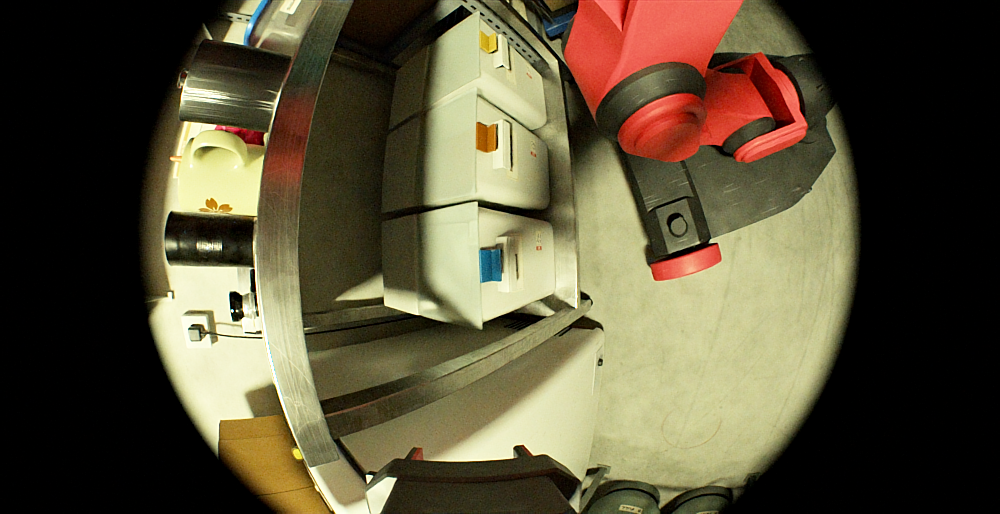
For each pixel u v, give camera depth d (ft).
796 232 1.346
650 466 1.928
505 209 2.434
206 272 1.183
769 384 1.308
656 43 0.501
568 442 1.723
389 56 2.477
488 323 2.888
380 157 2.707
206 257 0.811
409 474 0.291
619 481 2.106
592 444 2.457
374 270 2.590
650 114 0.653
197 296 1.075
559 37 3.004
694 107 0.606
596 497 2.223
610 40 0.582
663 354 2.152
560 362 1.743
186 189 0.470
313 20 0.554
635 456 2.085
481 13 1.968
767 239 1.571
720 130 1.057
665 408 2.020
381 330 2.570
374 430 0.886
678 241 1.629
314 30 0.568
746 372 1.532
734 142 1.117
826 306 0.995
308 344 1.895
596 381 2.235
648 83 0.614
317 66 0.608
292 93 0.555
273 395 1.466
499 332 2.545
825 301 1.015
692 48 0.501
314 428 0.514
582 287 2.780
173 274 0.889
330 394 1.113
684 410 1.879
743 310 1.680
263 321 0.482
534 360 1.810
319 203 2.139
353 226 2.430
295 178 0.590
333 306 2.173
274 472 0.618
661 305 2.232
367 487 0.258
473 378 1.180
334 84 2.191
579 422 1.910
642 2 0.372
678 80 0.583
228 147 0.535
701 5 0.339
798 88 0.674
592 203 2.754
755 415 1.308
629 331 2.412
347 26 1.940
